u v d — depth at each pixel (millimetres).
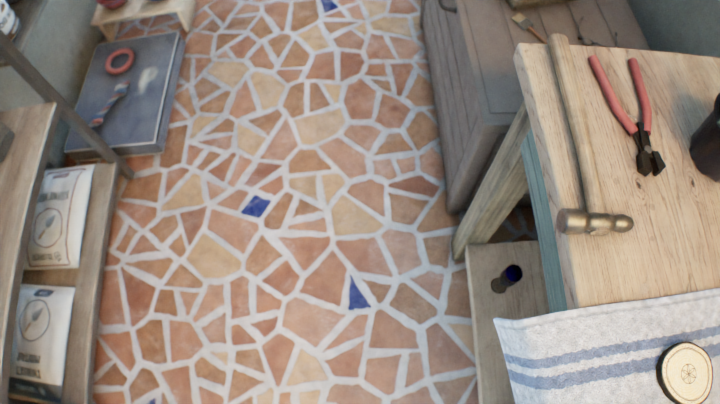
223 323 1360
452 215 1472
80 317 1234
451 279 1392
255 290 1400
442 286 1384
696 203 507
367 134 1600
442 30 1354
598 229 477
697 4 953
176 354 1324
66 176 1347
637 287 470
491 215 1034
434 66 1555
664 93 575
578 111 536
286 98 1674
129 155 1602
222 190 1536
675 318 448
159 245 1467
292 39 1793
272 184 1538
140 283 1416
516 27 1063
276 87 1697
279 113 1649
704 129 496
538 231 653
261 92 1691
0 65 1046
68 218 1273
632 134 543
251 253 1445
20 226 944
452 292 1375
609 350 441
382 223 1471
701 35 963
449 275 1397
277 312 1371
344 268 1417
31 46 1366
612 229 483
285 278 1410
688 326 443
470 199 1368
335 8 1855
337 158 1567
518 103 972
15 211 960
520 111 734
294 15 1847
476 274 1211
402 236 1451
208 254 1448
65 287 1229
